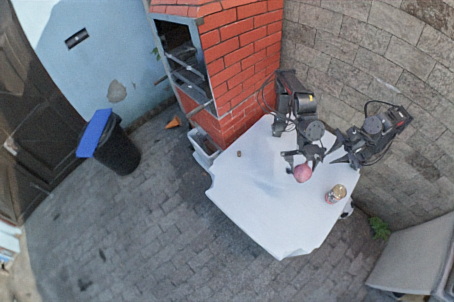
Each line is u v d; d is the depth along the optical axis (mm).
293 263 1115
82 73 1274
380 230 1064
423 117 555
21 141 932
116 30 1327
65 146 1517
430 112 511
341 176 829
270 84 1160
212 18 572
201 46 615
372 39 587
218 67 743
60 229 1175
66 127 1423
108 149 1336
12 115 775
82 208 1410
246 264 1145
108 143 1316
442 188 554
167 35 926
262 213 753
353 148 502
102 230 1278
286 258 1150
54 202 1396
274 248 643
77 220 1301
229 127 1085
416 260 544
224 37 667
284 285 998
